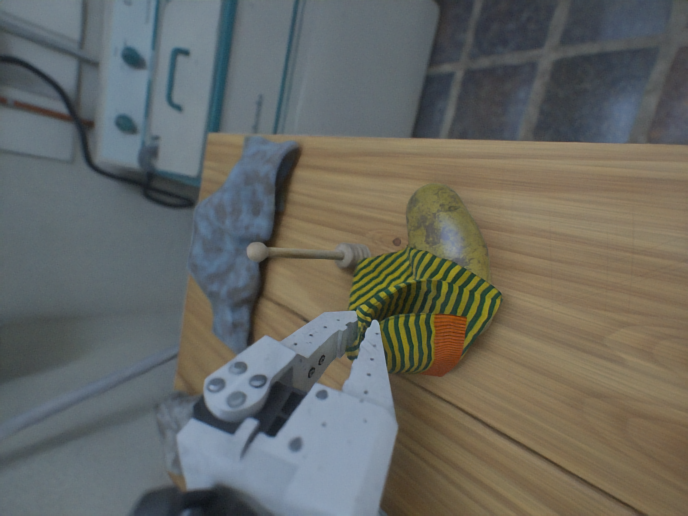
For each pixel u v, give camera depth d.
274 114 0.772
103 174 0.892
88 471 0.527
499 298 0.179
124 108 0.846
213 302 0.382
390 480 0.260
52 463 0.528
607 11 0.855
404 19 0.997
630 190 0.168
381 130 1.053
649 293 0.163
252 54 0.699
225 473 0.099
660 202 0.161
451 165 0.231
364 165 0.282
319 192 0.318
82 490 0.496
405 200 0.255
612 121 0.845
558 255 0.188
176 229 1.147
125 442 0.596
